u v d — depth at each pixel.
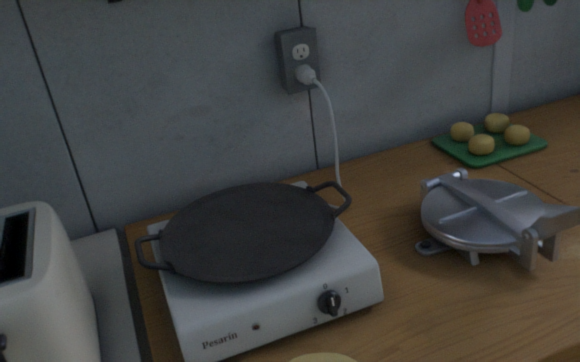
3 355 0.633
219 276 0.774
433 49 1.205
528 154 1.154
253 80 1.089
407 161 1.191
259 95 1.107
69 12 0.926
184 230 0.888
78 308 0.720
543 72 1.341
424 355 0.726
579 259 0.852
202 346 0.728
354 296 0.786
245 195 0.963
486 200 0.910
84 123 1.009
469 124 1.212
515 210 0.902
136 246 0.830
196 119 1.081
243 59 1.065
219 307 0.742
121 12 0.954
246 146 1.143
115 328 0.843
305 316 0.768
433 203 0.947
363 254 0.804
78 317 0.707
